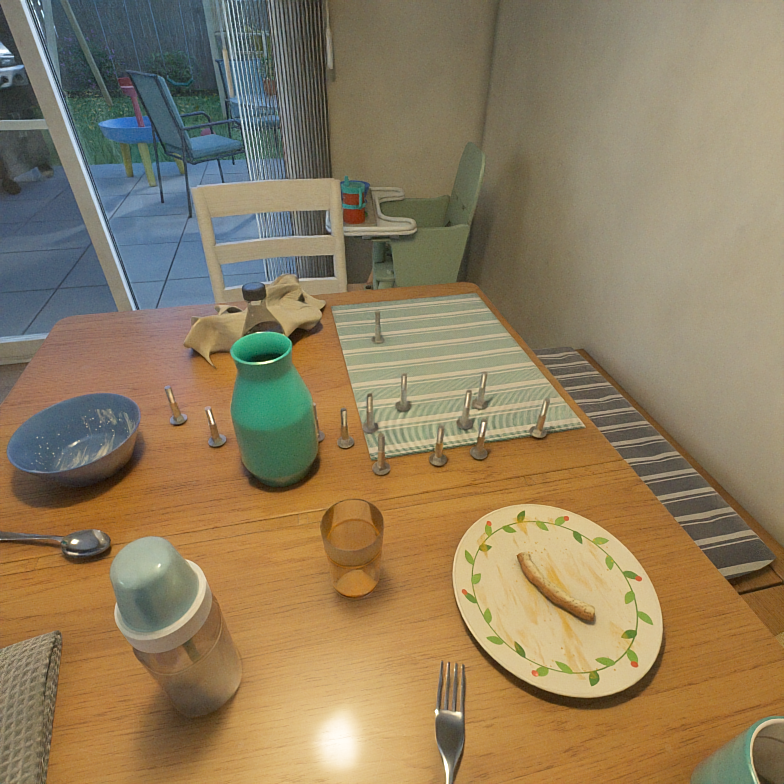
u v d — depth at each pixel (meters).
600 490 0.613
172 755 0.386
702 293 1.018
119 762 0.382
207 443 0.674
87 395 0.654
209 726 0.402
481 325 0.943
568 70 1.369
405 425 0.704
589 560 0.523
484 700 0.420
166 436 0.684
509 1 1.638
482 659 0.447
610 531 0.563
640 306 1.204
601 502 0.597
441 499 0.598
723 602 0.495
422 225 1.835
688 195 1.022
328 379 0.799
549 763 0.385
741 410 0.961
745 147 0.885
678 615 0.483
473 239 2.211
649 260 1.155
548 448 0.673
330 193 1.216
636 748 0.393
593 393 1.199
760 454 0.933
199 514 0.576
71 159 1.743
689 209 1.024
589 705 0.418
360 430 0.699
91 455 0.639
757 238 0.885
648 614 0.468
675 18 0.999
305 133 1.847
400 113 1.865
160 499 0.593
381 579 0.511
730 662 0.448
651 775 0.379
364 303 1.012
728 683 0.433
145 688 0.425
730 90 0.900
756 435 0.936
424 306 1.004
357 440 0.682
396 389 0.775
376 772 0.379
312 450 0.599
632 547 0.546
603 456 0.662
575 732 0.402
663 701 0.421
